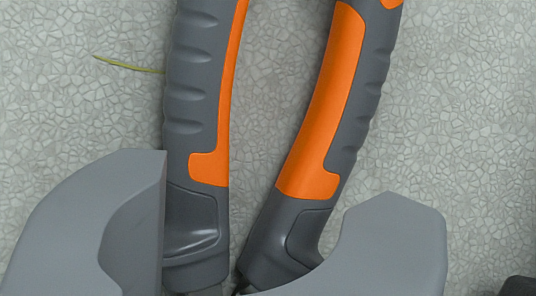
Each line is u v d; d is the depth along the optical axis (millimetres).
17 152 311
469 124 354
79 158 317
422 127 349
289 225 316
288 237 317
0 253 315
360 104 313
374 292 211
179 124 302
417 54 344
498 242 365
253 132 332
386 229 240
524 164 363
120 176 251
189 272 312
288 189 317
